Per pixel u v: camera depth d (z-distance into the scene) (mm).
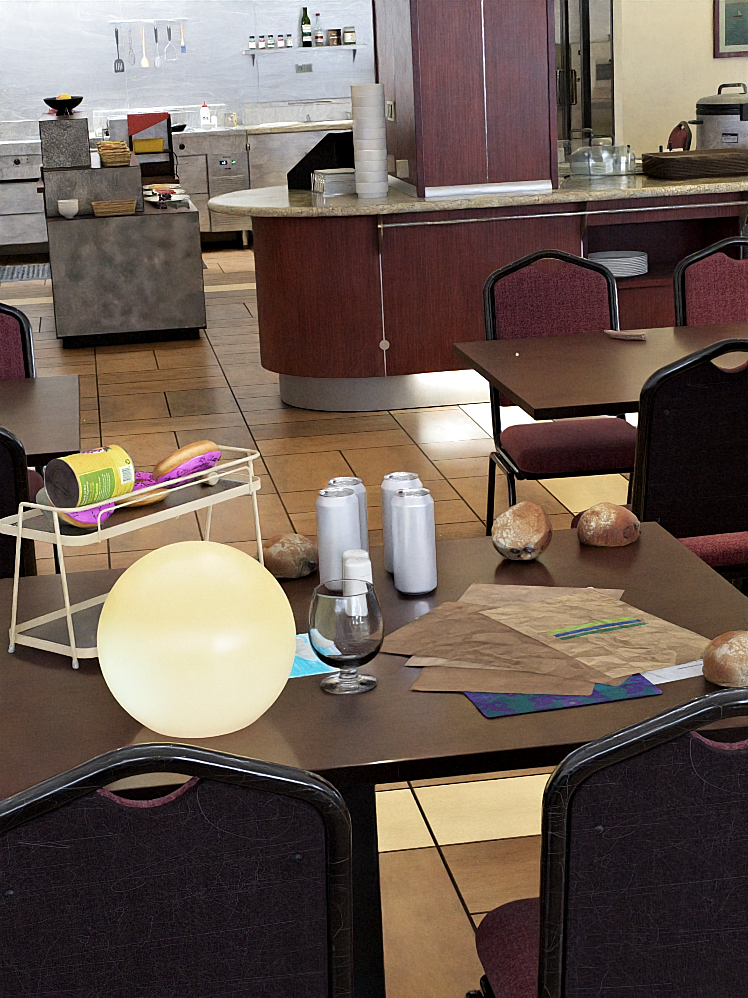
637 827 1912
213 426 7877
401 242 7773
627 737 1860
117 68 14379
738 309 5525
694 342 4938
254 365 9267
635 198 7880
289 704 2437
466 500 6455
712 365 3844
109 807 1804
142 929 1877
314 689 2488
